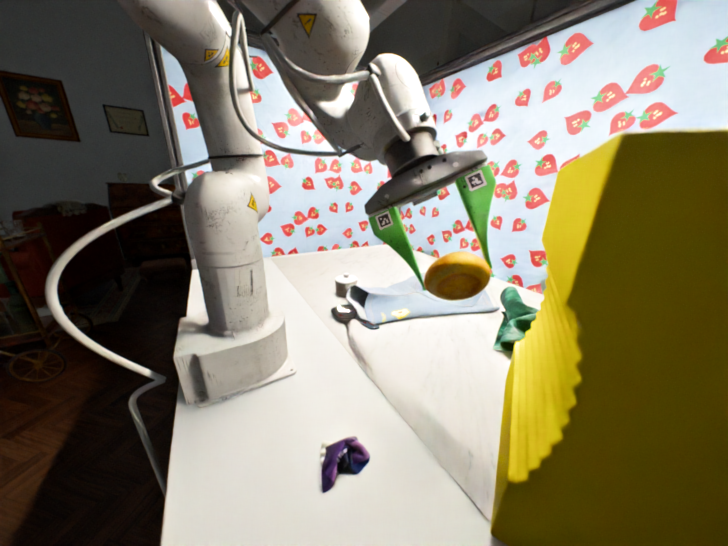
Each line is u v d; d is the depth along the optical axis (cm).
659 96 47.7
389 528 21.0
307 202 95.8
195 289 64.2
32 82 262.9
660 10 46.0
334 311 55.1
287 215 93.3
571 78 58.4
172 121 66.6
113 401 130.3
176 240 338.4
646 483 13.4
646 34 47.9
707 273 10.0
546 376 21.0
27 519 84.1
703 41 42.6
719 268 9.8
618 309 11.8
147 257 361.9
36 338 134.8
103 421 119.5
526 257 73.3
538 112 65.2
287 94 81.2
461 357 42.8
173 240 336.6
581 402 13.9
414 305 57.2
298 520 21.2
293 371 37.3
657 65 47.3
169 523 20.6
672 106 46.6
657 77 47.6
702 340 10.6
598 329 12.4
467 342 47.1
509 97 70.5
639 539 14.5
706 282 10.1
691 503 12.6
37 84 265.1
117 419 120.9
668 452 12.5
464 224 89.6
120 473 98.9
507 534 19.5
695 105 44.4
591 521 15.6
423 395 34.6
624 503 14.3
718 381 10.7
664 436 12.4
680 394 11.5
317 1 23.1
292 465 25.4
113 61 289.4
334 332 48.3
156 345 175.3
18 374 144.2
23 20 248.7
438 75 85.9
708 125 43.6
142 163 329.8
